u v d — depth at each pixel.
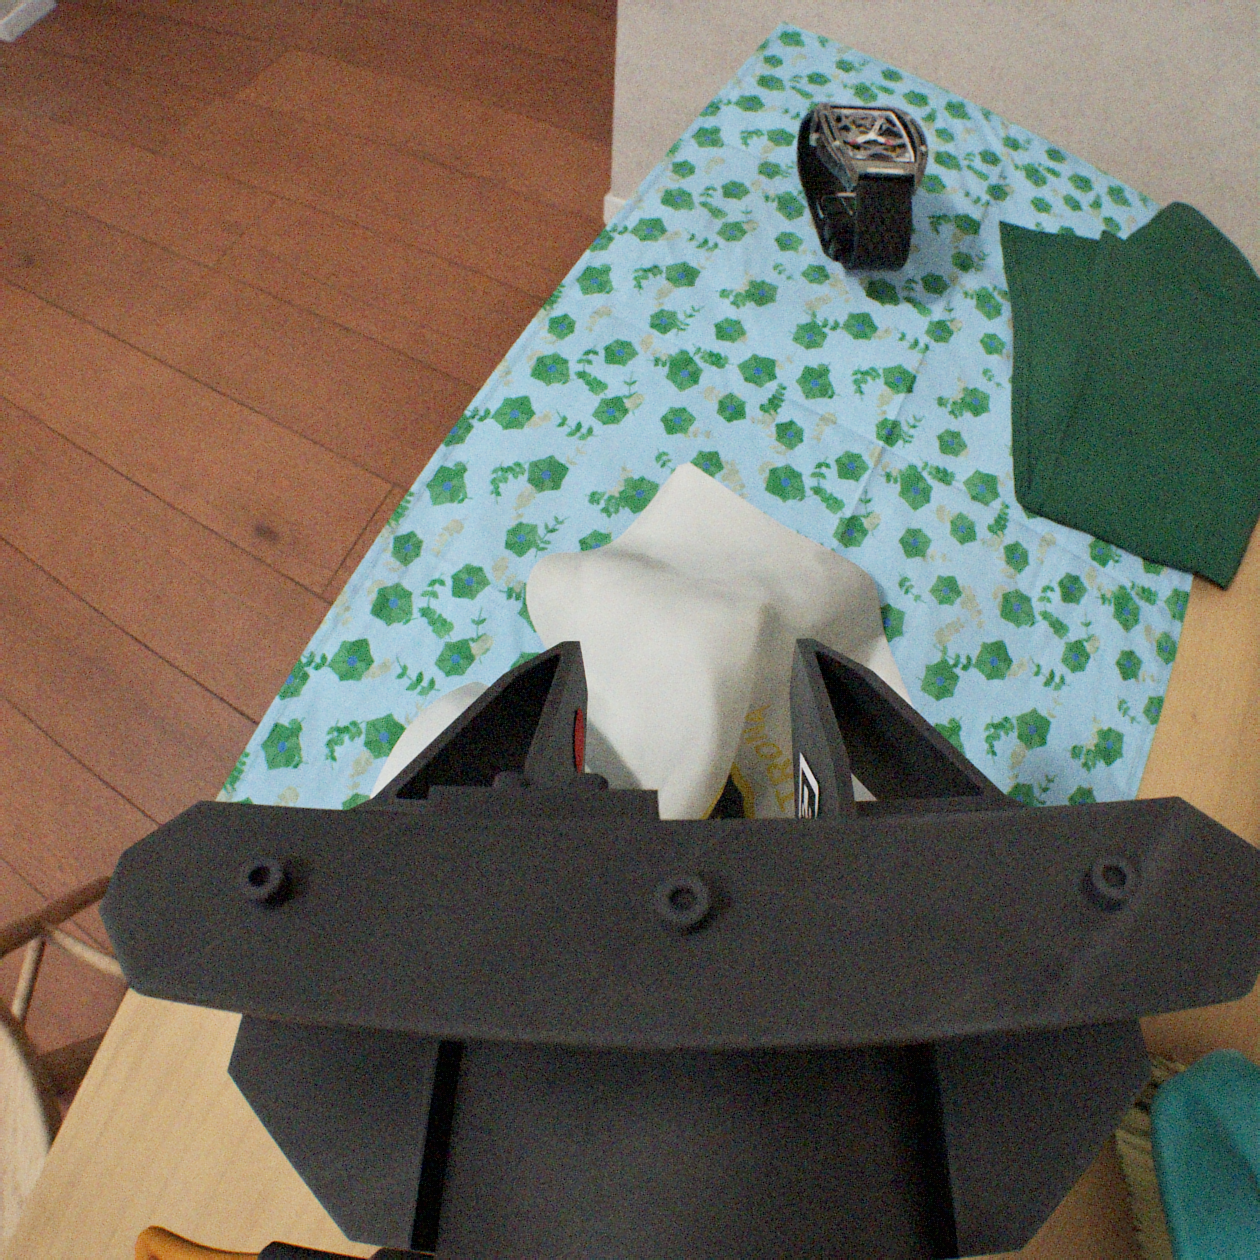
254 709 0.978
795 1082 0.068
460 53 1.372
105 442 1.077
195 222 1.212
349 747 0.254
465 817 0.071
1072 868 0.063
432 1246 0.074
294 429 1.099
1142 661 0.282
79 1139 0.207
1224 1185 0.188
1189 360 0.321
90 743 0.945
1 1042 0.448
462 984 0.059
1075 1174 0.068
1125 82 0.640
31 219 1.208
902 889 0.063
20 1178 0.418
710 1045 0.055
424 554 0.276
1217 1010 0.244
